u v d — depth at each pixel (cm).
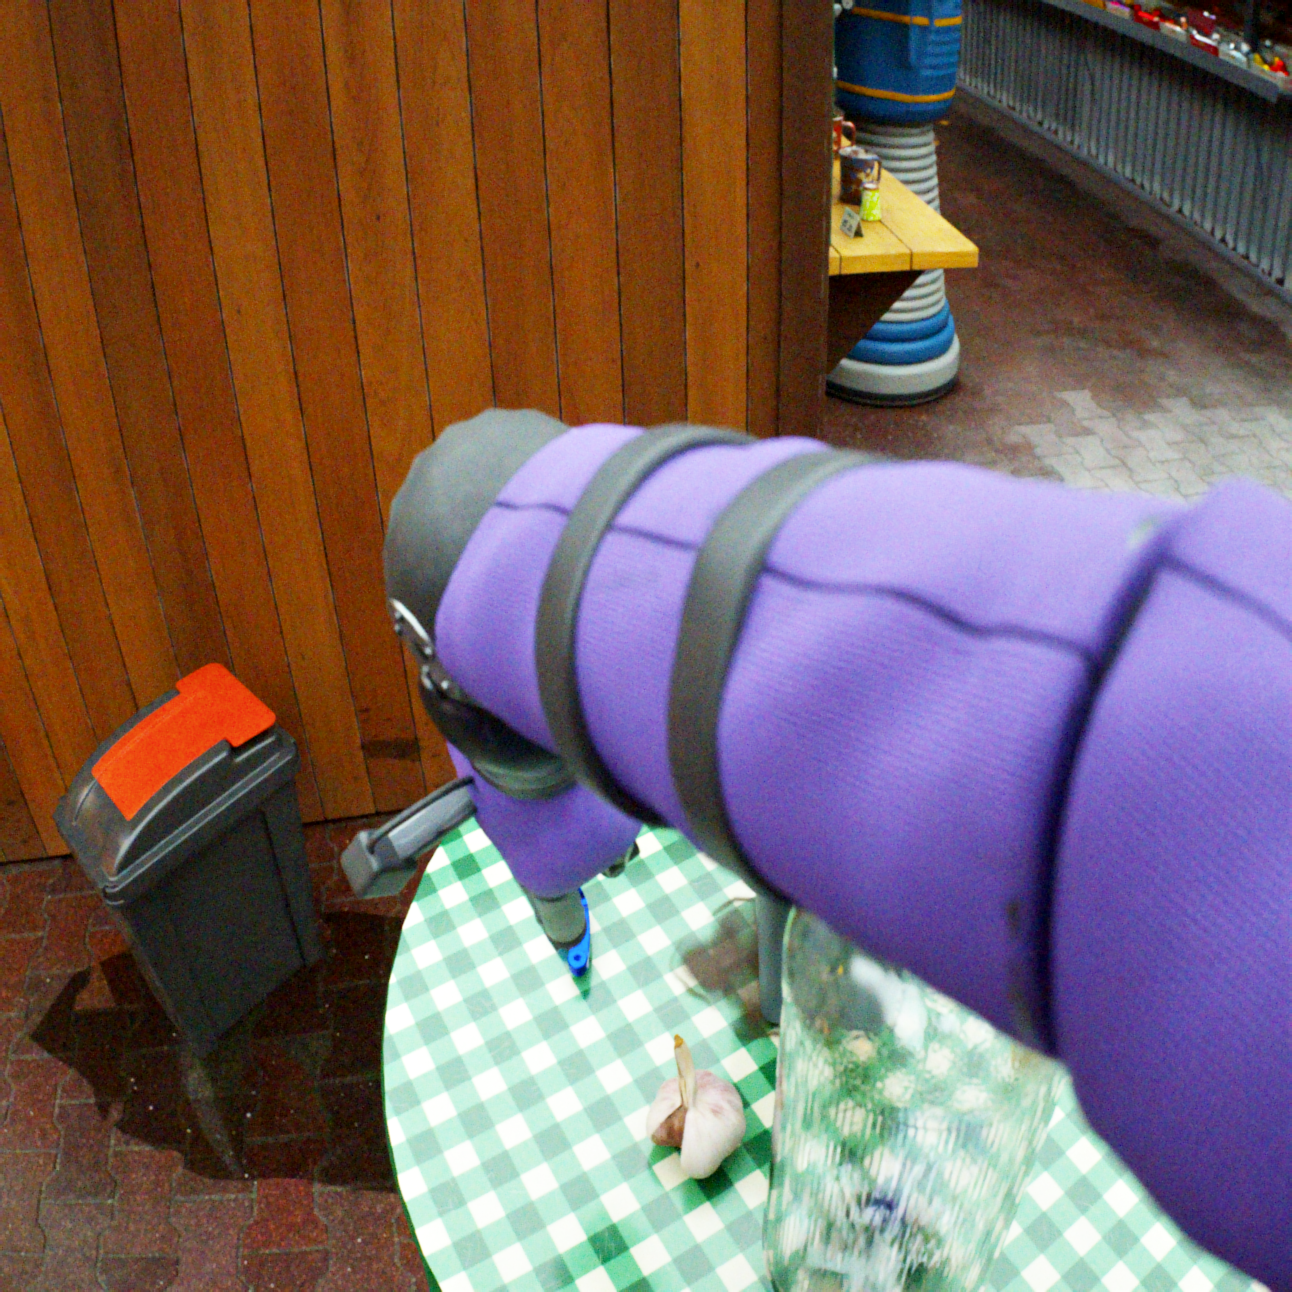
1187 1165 10.9
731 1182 59.3
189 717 181.4
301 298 179.2
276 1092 184.7
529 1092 64.3
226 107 160.4
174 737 177.5
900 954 15.9
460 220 178.5
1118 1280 51.8
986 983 14.2
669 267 189.3
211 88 158.2
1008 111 715.5
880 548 16.7
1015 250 494.0
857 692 15.8
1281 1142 9.7
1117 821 11.5
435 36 162.4
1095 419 363.4
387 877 41.7
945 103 331.2
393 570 30.8
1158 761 11.3
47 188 159.0
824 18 170.2
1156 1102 11.3
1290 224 446.4
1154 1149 11.5
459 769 43.8
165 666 208.4
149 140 159.8
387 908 217.5
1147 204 566.2
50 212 161.1
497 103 169.7
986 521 15.3
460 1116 63.0
